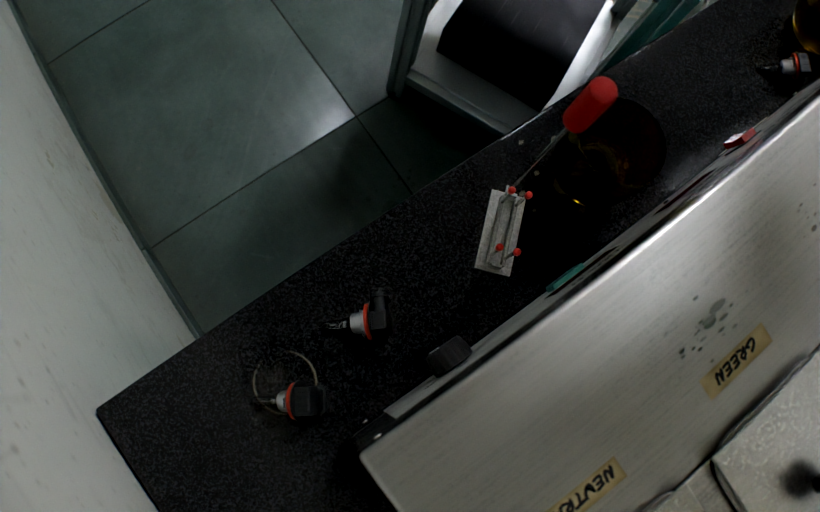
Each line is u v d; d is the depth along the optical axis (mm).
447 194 566
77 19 1466
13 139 762
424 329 543
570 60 1313
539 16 1325
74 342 563
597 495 350
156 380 509
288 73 1501
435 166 1499
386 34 1548
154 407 505
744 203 395
